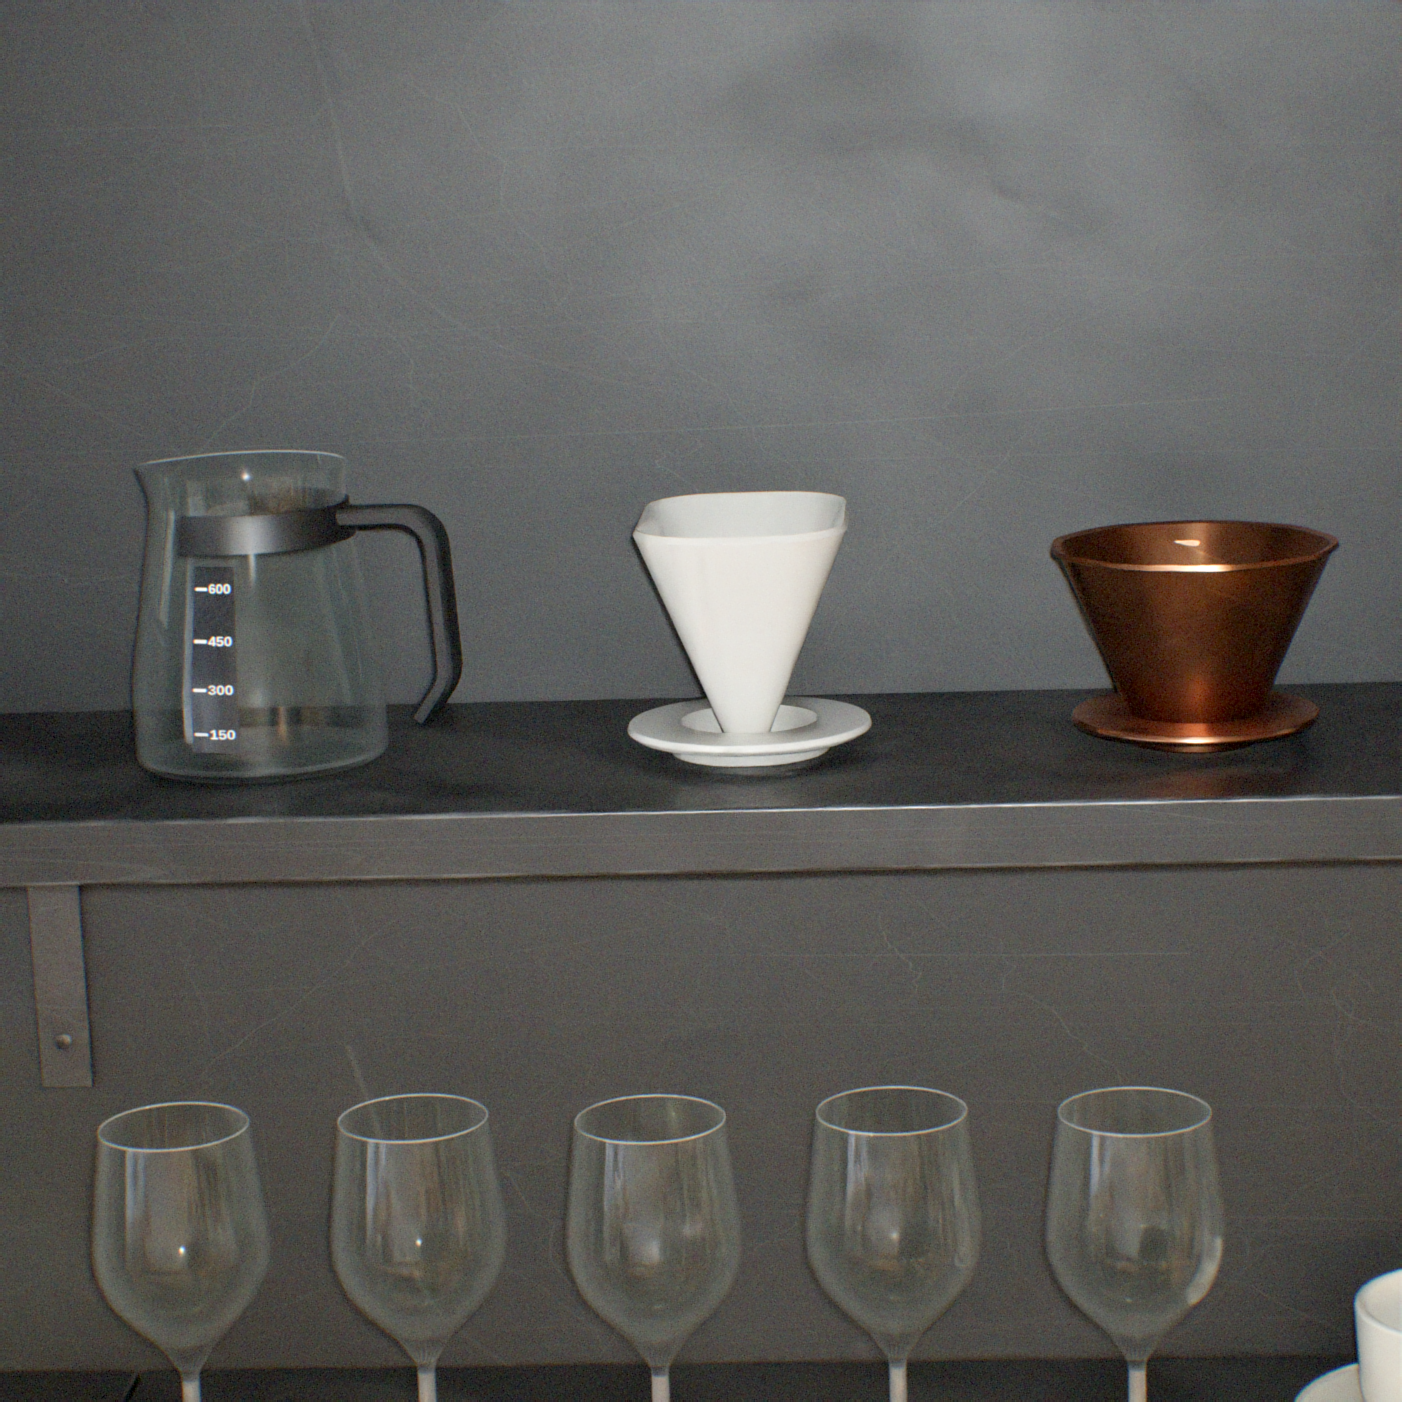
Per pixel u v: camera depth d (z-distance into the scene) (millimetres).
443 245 1524
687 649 1408
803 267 1518
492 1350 1627
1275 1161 1588
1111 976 1575
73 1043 1601
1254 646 1393
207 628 1402
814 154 1507
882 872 1570
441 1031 1596
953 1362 1611
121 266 1533
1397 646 1537
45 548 1561
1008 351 1520
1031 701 1522
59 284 1536
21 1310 1635
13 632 1569
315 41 1509
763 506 1482
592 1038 1593
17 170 1527
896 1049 1587
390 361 1535
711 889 1576
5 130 1524
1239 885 1563
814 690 1555
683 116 1507
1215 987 1573
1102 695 1468
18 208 1530
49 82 1518
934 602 1544
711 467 1537
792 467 1535
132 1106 1612
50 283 1536
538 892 1581
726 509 1483
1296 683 1543
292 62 1511
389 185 1520
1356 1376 1539
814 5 1495
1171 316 1513
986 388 1524
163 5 1509
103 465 1552
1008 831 1346
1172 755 1411
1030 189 1506
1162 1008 1576
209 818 1363
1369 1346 1463
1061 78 1495
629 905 1580
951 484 1533
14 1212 1625
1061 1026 1581
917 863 1350
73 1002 1597
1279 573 1377
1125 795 1347
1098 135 1499
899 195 1509
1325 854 1341
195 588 1403
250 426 1544
